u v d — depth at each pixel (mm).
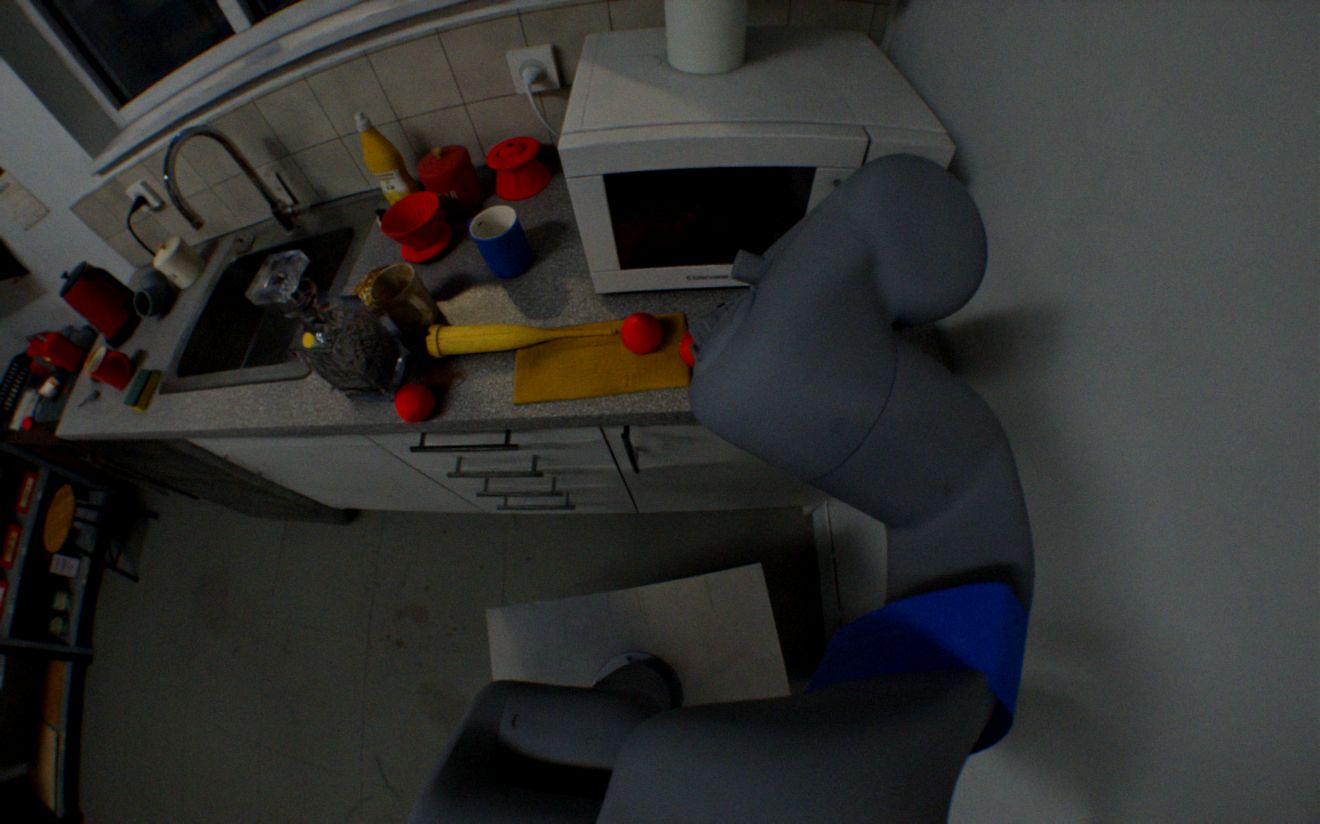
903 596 163
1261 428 166
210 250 920
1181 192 211
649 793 75
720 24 443
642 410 603
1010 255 455
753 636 588
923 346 614
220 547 1470
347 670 1256
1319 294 115
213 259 897
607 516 1449
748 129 442
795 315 150
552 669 586
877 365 151
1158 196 235
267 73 607
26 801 692
